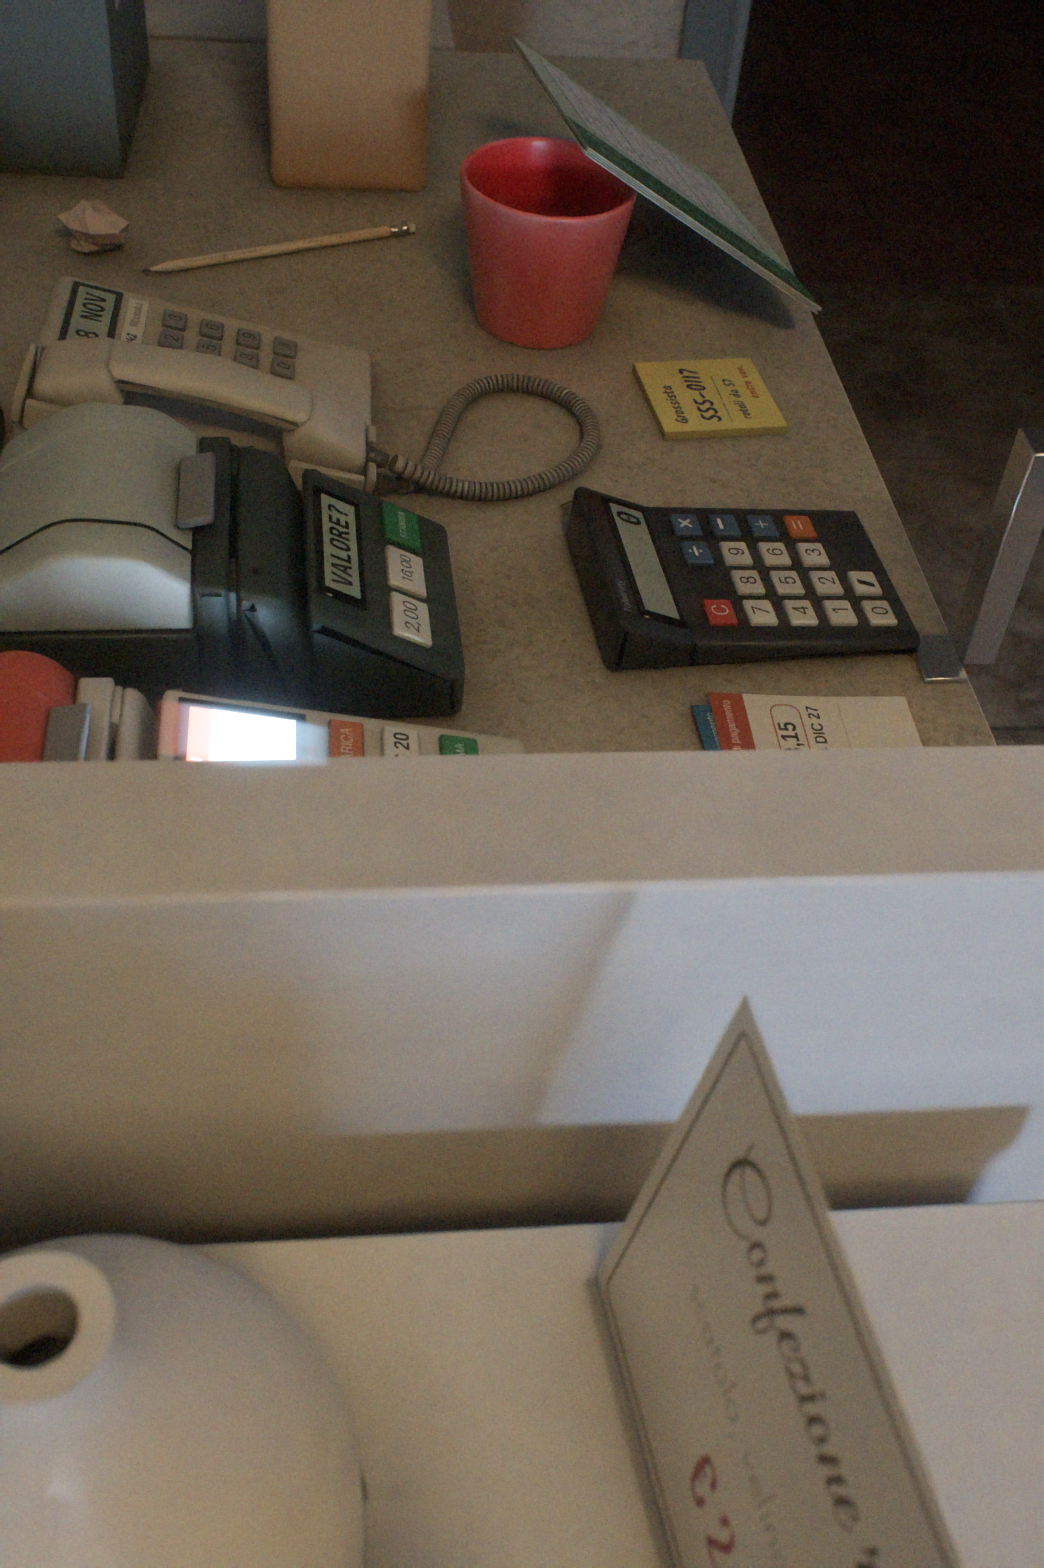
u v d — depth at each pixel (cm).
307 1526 37.8
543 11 199.9
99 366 81.6
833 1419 39.0
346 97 111.2
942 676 82.5
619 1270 51.7
